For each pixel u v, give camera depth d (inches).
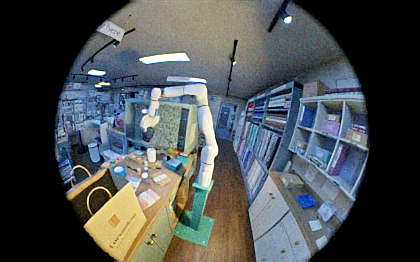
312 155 24.56
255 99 102.42
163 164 34.20
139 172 25.11
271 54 37.40
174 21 23.36
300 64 33.07
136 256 6.10
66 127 29.24
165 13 17.37
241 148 134.22
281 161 46.70
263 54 40.27
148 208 15.94
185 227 36.87
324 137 24.53
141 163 30.43
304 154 30.13
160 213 18.32
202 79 115.62
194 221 33.79
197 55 57.71
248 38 31.12
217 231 37.85
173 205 39.05
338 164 13.47
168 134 51.41
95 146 50.52
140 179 22.93
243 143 129.94
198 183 28.38
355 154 9.00
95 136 63.43
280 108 51.08
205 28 29.06
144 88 220.12
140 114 51.30
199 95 23.21
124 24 15.08
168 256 19.57
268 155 58.89
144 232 10.36
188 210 48.13
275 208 28.65
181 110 48.66
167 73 104.46
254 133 95.38
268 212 31.63
